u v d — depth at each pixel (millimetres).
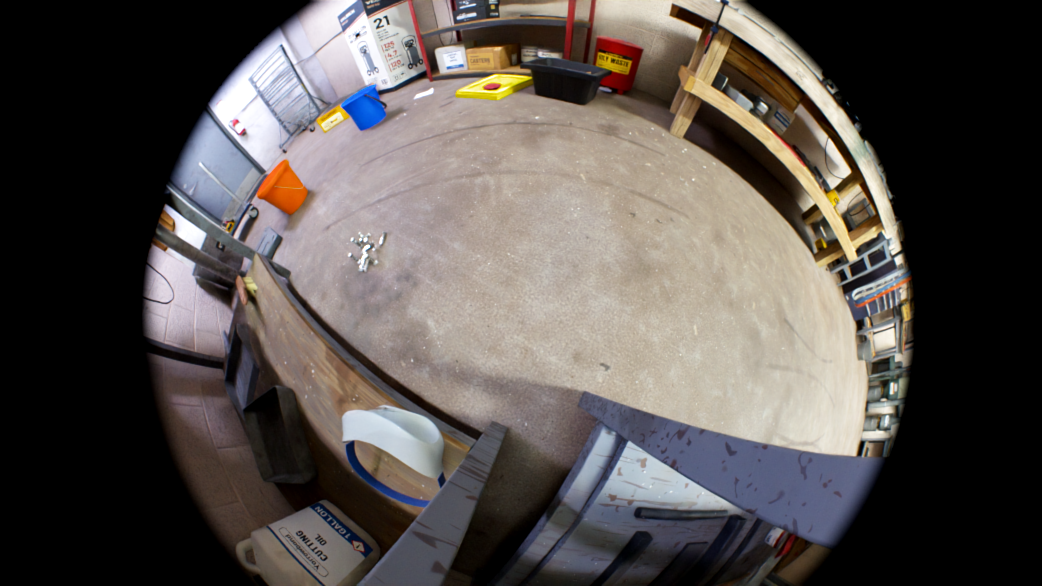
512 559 239
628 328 520
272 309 310
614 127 739
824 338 487
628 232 586
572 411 476
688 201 630
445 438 265
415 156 691
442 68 904
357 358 503
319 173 745
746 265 571
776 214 672
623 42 475
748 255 583
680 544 197
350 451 221
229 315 498
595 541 218
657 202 620
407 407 294
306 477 191
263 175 1017
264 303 315
